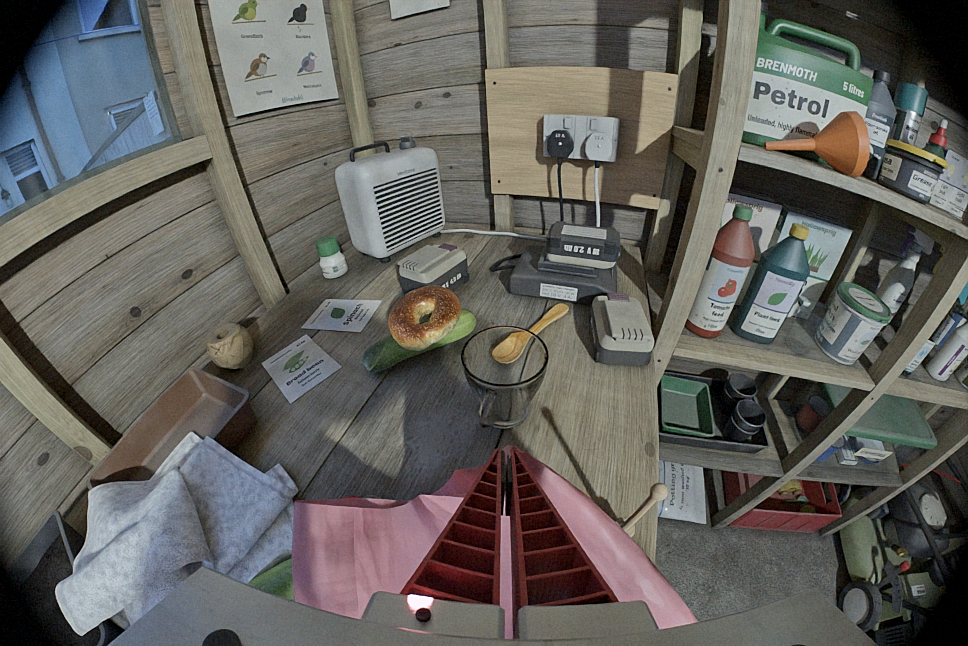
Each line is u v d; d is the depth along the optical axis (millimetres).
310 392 402
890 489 494
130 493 228
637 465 296
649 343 374
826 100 254
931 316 254
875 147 287
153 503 201
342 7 511
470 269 633
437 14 519
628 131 530
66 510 230
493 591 63
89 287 277
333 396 395
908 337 303
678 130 455
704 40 398
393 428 354
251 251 513
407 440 341
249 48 389
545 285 512
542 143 605
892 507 528
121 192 272
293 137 572
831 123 234
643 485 278
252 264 532
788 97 282
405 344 392
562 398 374
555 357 428
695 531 882
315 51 524
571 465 305
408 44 580
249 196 517
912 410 452
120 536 159
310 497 286
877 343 449
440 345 444
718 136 294
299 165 613
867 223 413
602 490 281
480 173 748
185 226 410
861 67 274
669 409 810
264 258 545
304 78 528
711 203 347
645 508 191
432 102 662
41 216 178
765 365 455
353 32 572
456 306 418
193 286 450
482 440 337
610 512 262
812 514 682
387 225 631
